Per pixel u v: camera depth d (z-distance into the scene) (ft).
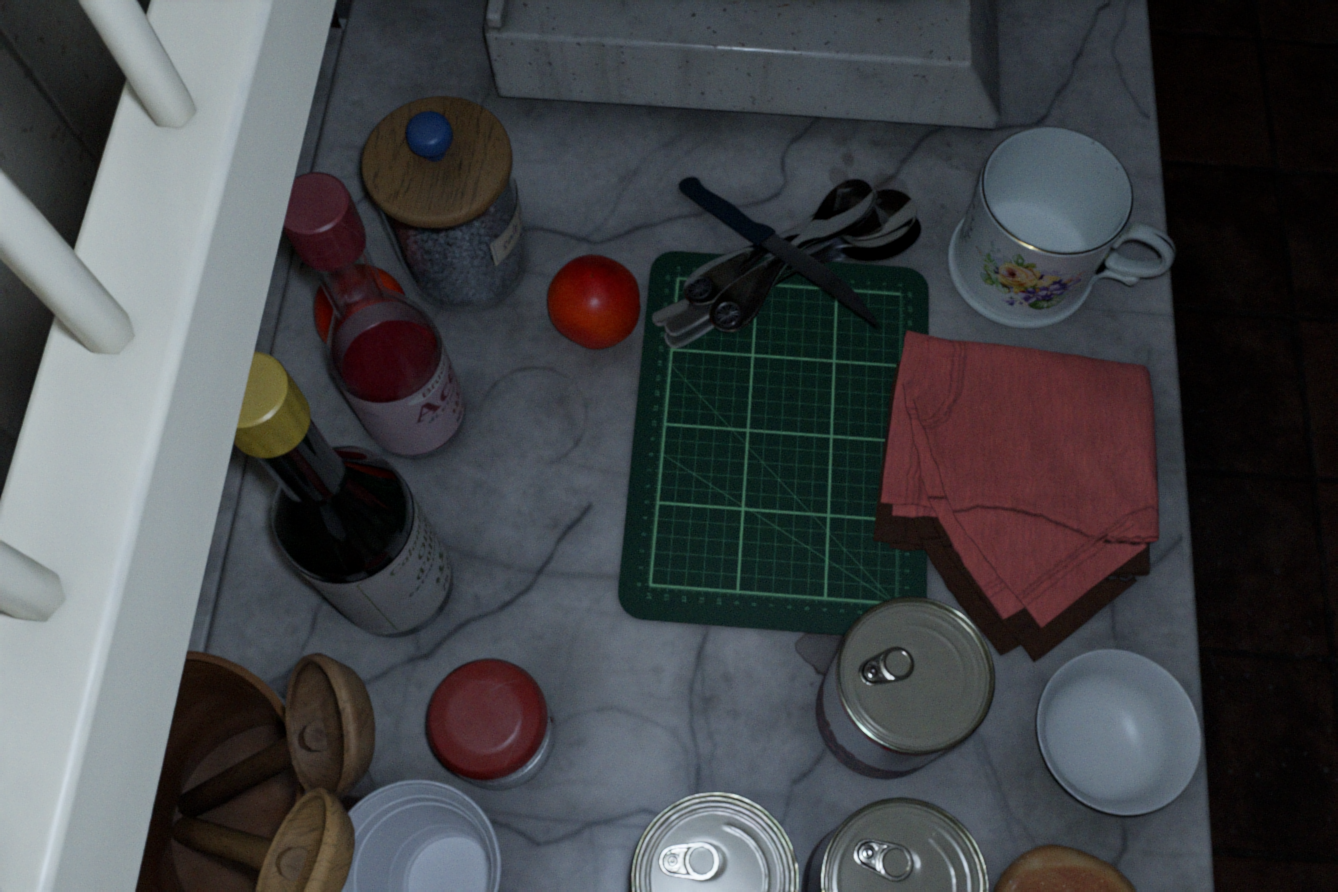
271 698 1.732
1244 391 5.638
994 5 2.706
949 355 2.444
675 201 2.645
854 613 2.303
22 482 0.595
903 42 2.482
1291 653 5.196
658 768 2.210
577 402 2.473
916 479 2.354
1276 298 5.815
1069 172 2.470
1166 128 6.170
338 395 2.481
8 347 1.800
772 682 2.266
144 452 0.602
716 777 2.204
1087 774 2.176
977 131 2.708
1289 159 6.102
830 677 2.021
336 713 1.508
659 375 2.484
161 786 2.097
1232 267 5.876
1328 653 5.191
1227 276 5.858
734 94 2.610
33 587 0.545
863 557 2.343
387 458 2.431
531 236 2.614
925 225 2.621
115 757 0.583
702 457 2.419
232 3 0.702
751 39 2.486
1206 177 6.062
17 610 0.550
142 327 0.626
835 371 2.485
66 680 0.559
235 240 0.683
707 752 2.220
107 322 0.598
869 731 1.890
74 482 0.595
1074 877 2.051
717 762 2.214
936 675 1.918
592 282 2.381
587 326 2.398
